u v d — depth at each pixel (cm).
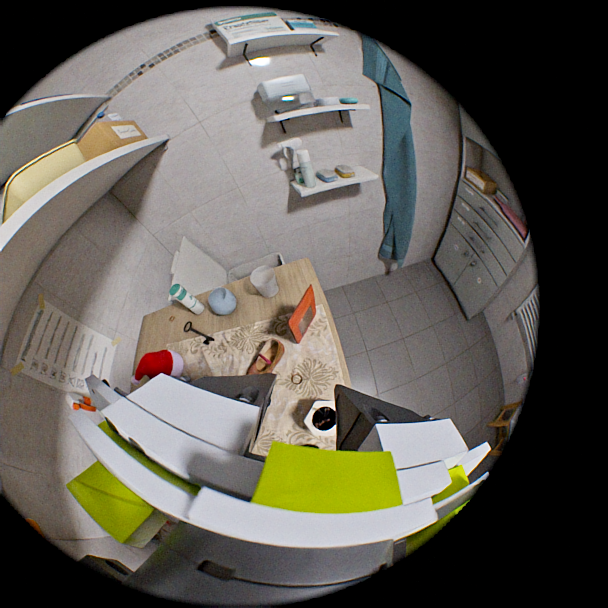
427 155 31.1
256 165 57.6
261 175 61.4
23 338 21.9
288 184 64.6
